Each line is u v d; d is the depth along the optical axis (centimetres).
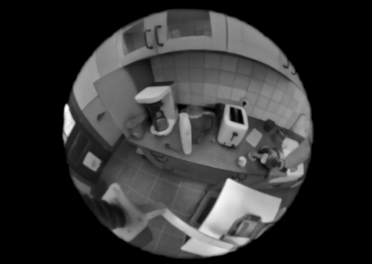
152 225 76.6
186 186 119.1
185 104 94.6
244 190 40.4
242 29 13.1
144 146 61.2
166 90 48.3
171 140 63.9
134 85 58.7
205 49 27.6
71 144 52.3
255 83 53.0
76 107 56.0
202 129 56.2
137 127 59.8
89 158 142.6
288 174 37.2
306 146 8.0
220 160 52.0
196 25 31.1
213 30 18.8
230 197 39.2
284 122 62.1
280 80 38.0
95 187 97.0
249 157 49.7
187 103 92.8
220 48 25.2
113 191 6.2
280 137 47.4
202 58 53.6
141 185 118.4
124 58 35.6
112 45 41.9
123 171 132.1
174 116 70.1
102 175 120.2
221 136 54.1
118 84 44.2
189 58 56.1
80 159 72.8
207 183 120.2
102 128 124.9
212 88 71.7
